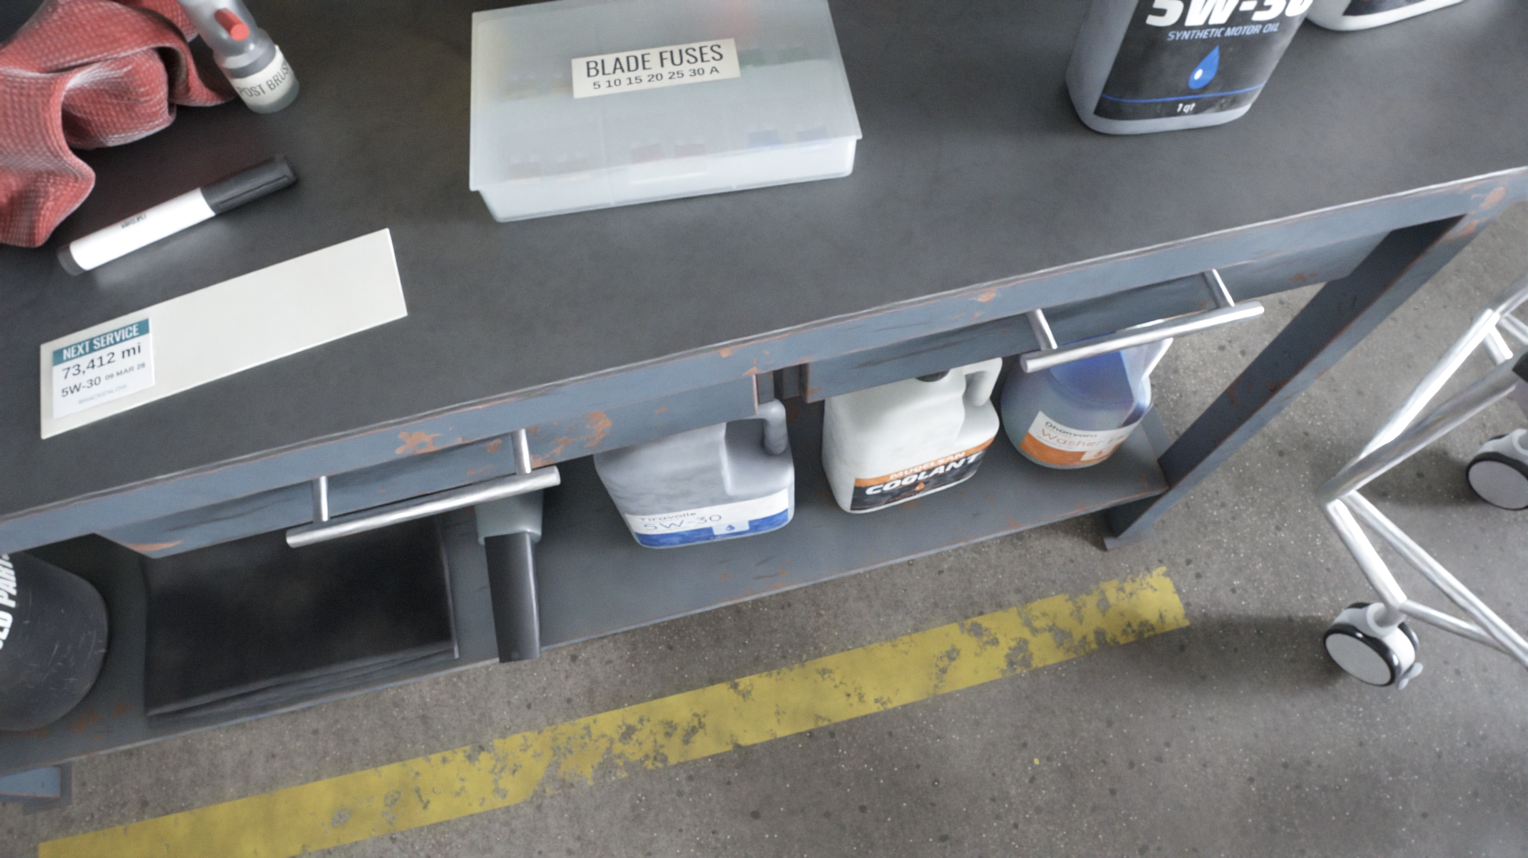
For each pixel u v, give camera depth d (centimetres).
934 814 116.5
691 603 106.4
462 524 111.2
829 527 109.8
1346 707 120.0
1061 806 116.3
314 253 48.2
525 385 44.6
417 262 47.9
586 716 122.8
